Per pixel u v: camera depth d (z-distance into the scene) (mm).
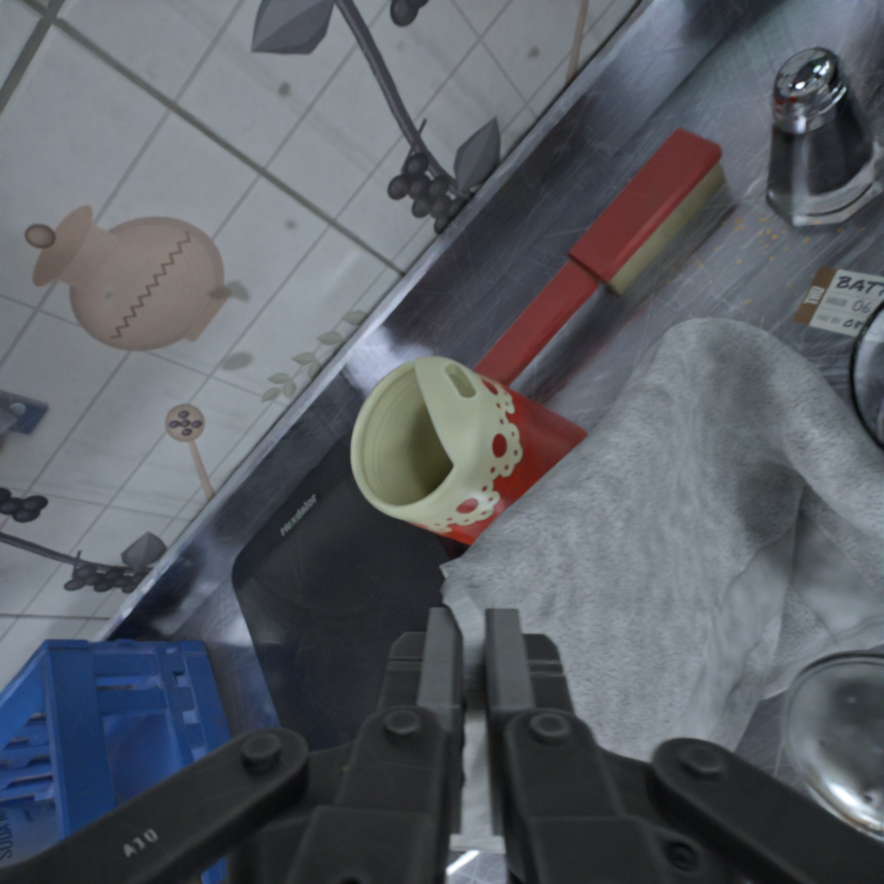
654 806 80
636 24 345
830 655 201
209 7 279
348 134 347
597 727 165
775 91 268
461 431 260
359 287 423
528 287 416
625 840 63
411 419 330
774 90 269
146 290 355
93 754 379
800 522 281
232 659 490
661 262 364
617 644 175
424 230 416
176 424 430
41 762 507
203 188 331
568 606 157
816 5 350
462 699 108
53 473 410
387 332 414
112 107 287
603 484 172
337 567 426
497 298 429
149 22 272
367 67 327
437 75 348
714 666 226
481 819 165
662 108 391
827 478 214
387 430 321
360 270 414
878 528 203
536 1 345
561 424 322
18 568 453
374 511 420
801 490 279
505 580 136
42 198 299
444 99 359
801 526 280
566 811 73
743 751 279
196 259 356
